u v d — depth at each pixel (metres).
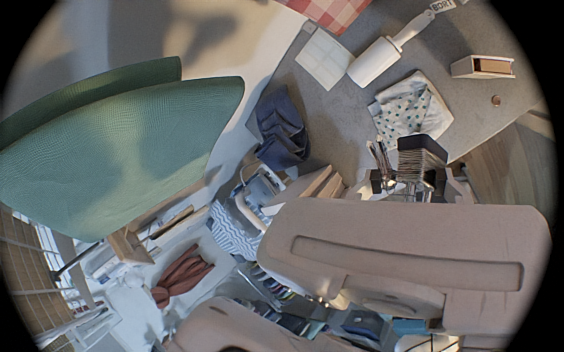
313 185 0.394
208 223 1.916
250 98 0.476
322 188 0.402
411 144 0.113
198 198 0.974
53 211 0.072
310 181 0.412
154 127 0.105
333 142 0.426
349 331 1.466
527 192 0.383
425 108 0.236
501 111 0.133
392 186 0.131
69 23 0.052
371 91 0.304
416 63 0.214
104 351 0.641
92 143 0.072
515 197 0.468
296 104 0.435
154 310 1.322
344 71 0.315
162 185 0.200
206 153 0.218
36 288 0.074
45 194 0.059
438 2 0.114
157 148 0.130
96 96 0.071
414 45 0.197
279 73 0.413
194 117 0.127
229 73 0.326
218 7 0.167
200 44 0.214
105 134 0.076
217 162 0.733
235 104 0.146
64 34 0.056
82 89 0.060
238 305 0.077
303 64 0.361
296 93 0.418
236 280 1.918
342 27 0.146
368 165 0.393
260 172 0.680
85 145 0.068
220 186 1.114
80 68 0.102
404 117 0.275
